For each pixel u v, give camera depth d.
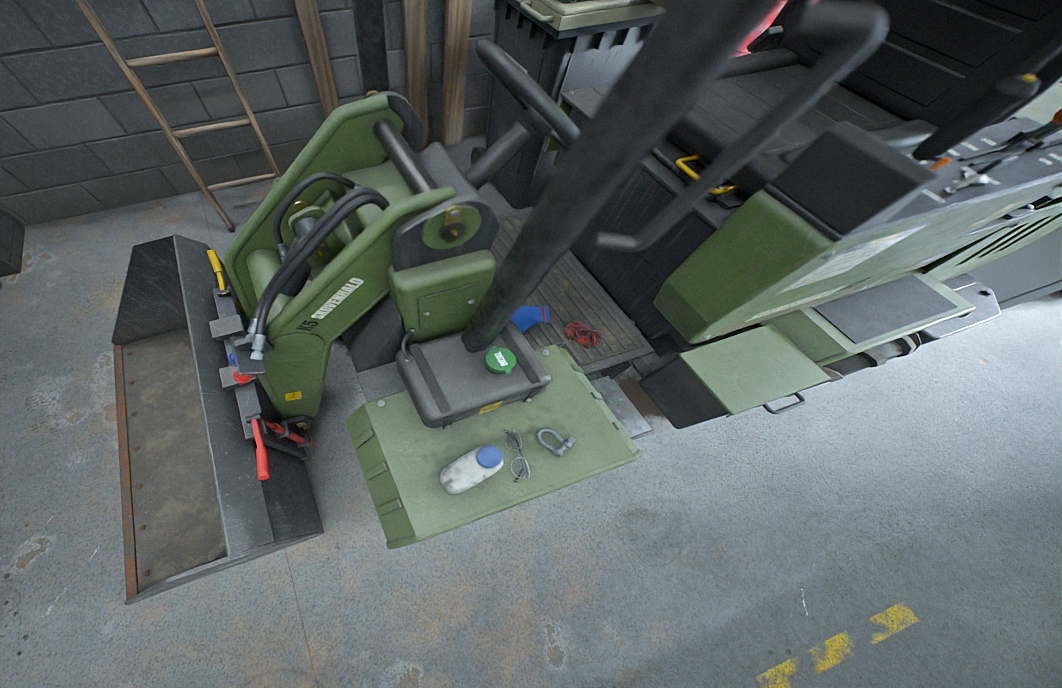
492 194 2.273
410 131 0.818
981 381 1.671
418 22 1.830
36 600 1.268
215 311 1.210
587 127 0.343
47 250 2.044
